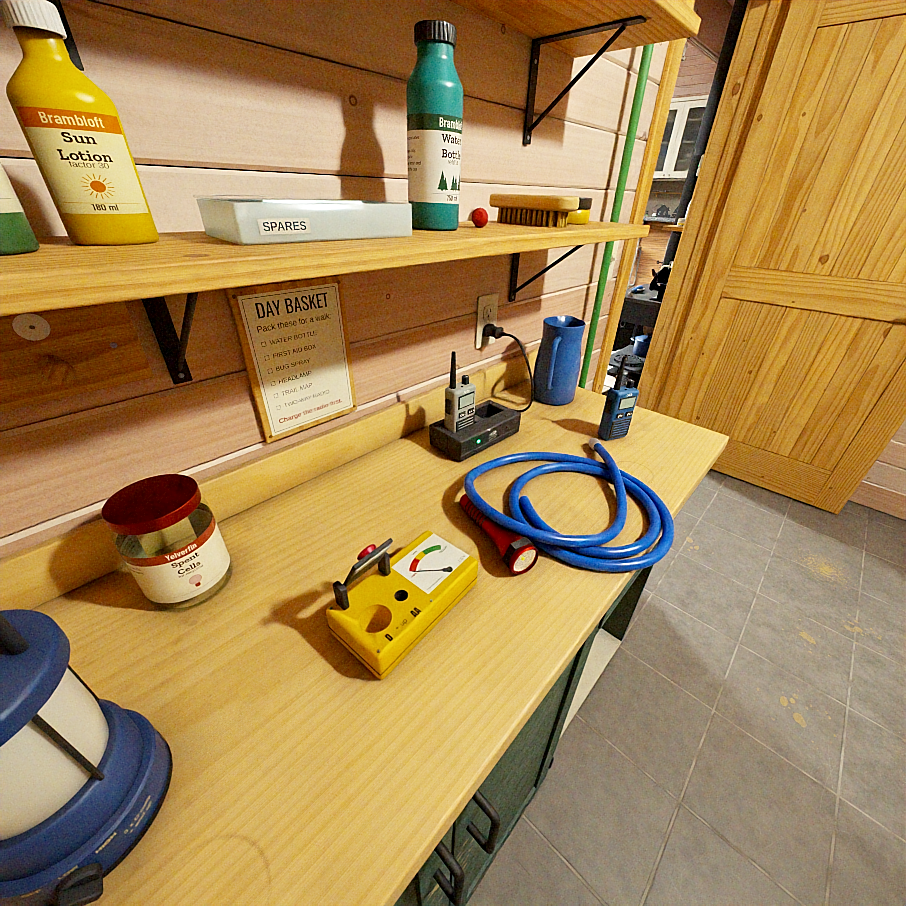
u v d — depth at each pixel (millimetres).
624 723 1209
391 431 821
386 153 610
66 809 273
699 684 1313
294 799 345
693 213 1970
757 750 1160
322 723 394
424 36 469
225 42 434
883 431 1796
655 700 1267
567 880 929
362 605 455
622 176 1043
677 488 730
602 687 1296
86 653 446
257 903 294
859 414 1834
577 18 631
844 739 1190
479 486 718
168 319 486
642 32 676
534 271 997
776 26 1572
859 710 1259
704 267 2023
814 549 1838
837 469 1957
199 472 590
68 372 377
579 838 990
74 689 279
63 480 478
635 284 5769
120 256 302
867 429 1829
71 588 511
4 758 235
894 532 1949
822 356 1838
